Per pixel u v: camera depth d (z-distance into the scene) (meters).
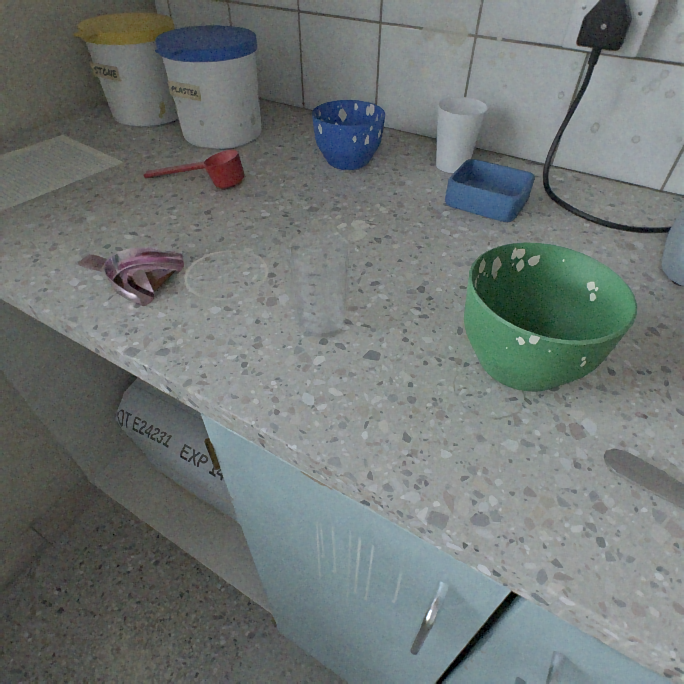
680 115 0.582
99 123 0.803
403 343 0.431
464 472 0.339
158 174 0.651
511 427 0.366
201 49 0.625
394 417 0.373
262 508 0.494
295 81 0.832
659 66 0.564
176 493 1.164
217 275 0.502
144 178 0.660
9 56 0.731
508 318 0.435
